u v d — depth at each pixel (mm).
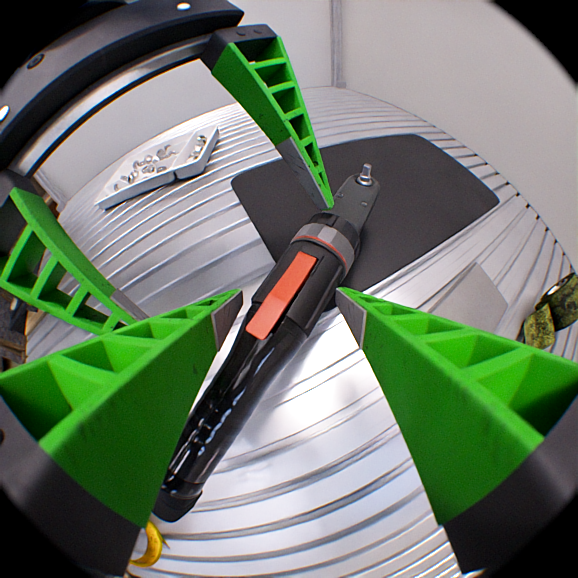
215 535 90
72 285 220
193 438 65
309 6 218
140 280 213
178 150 320
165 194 274
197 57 55
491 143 245
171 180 277
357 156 267
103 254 236
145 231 241
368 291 178
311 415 138
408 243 192
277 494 111
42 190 625
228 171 278
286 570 64
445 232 195
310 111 384
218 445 67
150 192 286
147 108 366
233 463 132
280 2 193
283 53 57
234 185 252
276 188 241
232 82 63
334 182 239
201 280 197
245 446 130
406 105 390
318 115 367
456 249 189
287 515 99
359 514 94
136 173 334
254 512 101
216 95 446
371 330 58
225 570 60
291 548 84
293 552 78
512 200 247
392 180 238
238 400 75
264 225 214
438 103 300
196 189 267
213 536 88
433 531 68
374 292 184
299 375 153
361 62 383
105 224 271
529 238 190
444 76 223
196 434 65
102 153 385
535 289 154
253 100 68
